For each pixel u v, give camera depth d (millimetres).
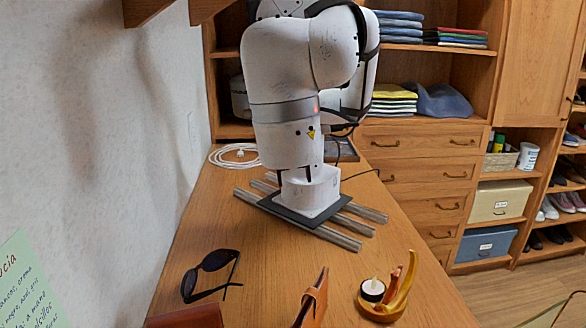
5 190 217
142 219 527
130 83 490
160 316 397
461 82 1490
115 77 434
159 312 505
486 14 1230
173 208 717
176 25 760
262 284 574
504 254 1721
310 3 346
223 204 838
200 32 1068
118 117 447
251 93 328
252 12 1122
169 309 513
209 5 879
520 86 1241
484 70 1297
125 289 436
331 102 660
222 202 848
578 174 1574
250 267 617
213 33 1228
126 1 436
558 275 1629
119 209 440
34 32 250
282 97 312
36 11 249
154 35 600
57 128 296
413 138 1313
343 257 641
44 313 247
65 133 311
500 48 1180
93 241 360
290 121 320
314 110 332
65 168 310
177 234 714
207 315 410
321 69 296
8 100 222
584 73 1224
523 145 1496
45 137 276
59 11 286
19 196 235
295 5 351
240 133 1258
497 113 1280
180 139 802
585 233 1749
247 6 1113
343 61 291
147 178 561
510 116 1289
